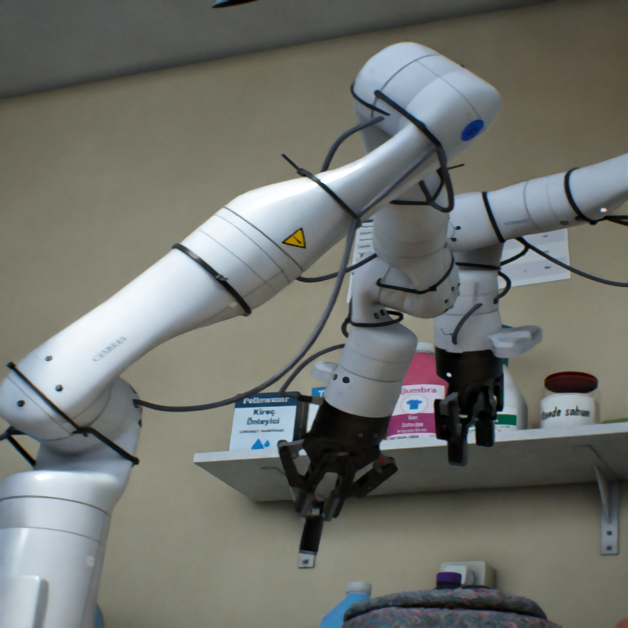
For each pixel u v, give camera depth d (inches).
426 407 87.25
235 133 112.43
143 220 111.12
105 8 112.22
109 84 121.08
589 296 92.84
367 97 49.24
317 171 107.17
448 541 87.37
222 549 92.97
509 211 62.45
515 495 87.35
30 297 111.28
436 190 54.34
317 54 113.76
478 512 87.66
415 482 88.01
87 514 45.74
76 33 115.58
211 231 48.02
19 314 110.76
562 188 61.19
